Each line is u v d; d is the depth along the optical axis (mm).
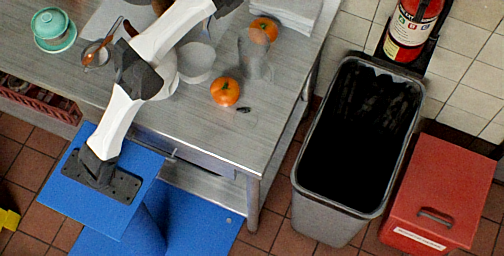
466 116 2163
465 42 1810
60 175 1618
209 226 2445
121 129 1438
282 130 1667
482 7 1651
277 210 2483
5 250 2428
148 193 2496
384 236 2337
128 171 1621
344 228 2087
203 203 2480
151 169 1623
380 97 2168
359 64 2047
